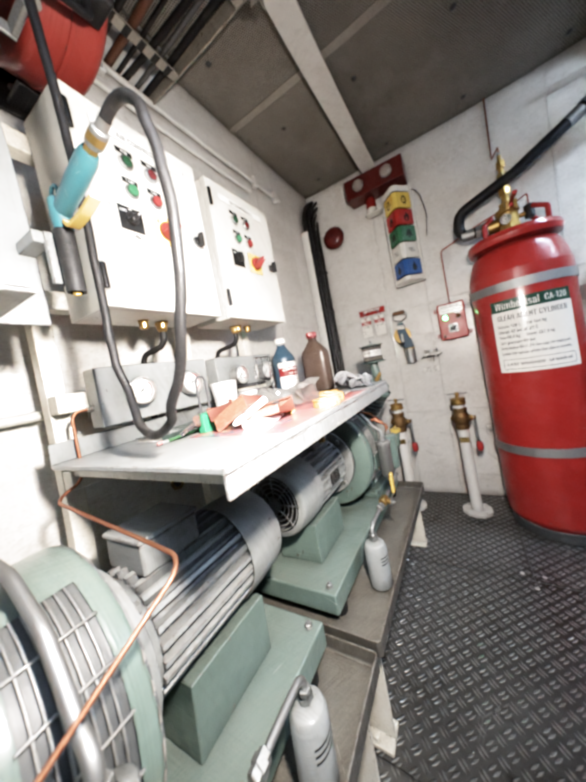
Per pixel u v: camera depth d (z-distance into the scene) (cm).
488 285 137.8
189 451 45.2
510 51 139.6
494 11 122.3
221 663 56.6
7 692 30.1
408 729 79.6
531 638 96.1
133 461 45.7
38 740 29.3
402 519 125.8
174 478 43.0
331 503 105.5
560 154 149.9
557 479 129.4
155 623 47.0
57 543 67.5
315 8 107.8
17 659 31.9
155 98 106.1
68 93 56.3
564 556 125.6
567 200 150.1
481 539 143.5
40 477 66.5
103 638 35.5
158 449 51.8
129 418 65.6
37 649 32.5
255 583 64.3
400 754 75.6
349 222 205.9
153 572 50.7
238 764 50.7
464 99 159.1
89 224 48.3
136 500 83.1
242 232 95.9
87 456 59.2
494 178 163.3
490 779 70.2
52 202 43.7
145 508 84.9
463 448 164.4
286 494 86.3
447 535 150.7
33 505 65.0
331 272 216.7
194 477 40.7
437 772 72.1
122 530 43.4
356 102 146.8
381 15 114.0
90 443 62.2
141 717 34.2
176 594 49.6
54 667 29.9
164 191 32.2
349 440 115.6
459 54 135.0
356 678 68.0
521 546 134.7
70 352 74.8
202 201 85.3
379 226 196.1
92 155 38.9
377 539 92.2
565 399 125.7
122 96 33.7
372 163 178.2
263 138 157.3
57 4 57.0
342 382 92.7
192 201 78.7
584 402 125.3
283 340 110.5
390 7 112.3
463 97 156.8
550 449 129.1
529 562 125.9
